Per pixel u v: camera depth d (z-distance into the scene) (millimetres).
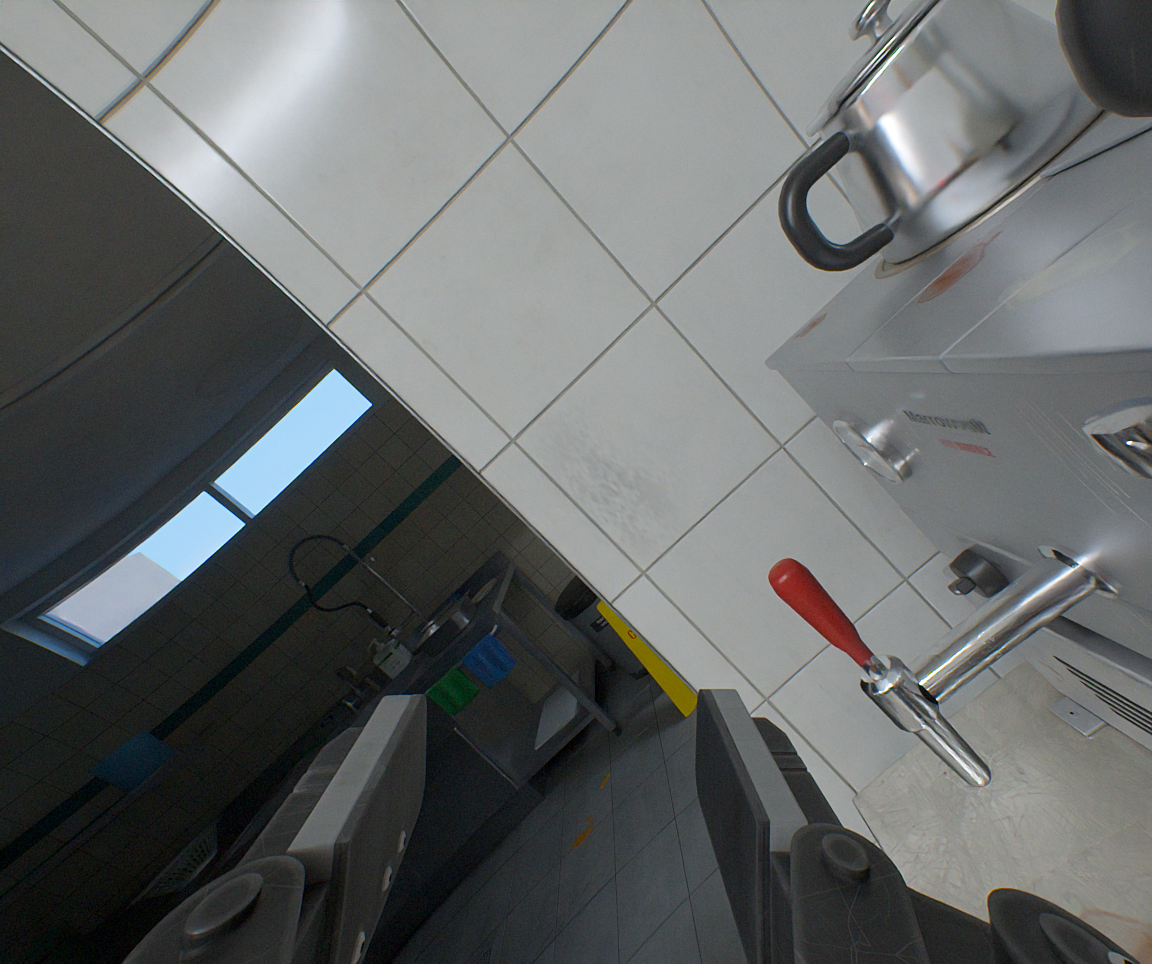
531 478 627
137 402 2550
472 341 602
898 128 380
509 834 3105
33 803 3622
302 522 3447
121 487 3130
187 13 555
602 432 622
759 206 593
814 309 611
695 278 601
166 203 1816
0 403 2086
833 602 326
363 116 567
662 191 587
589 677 3324
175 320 2259
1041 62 365
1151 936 464
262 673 3579
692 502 638
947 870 540
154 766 3372
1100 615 372
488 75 565
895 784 618
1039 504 307
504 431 620
